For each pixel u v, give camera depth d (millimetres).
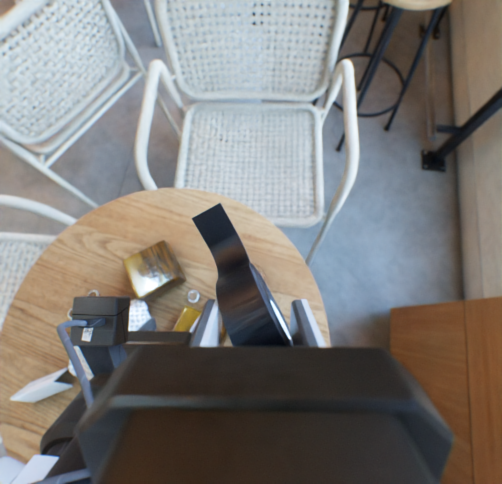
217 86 918
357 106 1170
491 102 1008
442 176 1355
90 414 85
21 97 783
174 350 99
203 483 62
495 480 565
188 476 64
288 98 926
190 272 516
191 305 499
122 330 241
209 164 929
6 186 1444
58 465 168
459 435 676
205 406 80
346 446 69
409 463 66
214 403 80
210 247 208
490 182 1143
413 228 1289
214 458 67
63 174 1449
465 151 1319
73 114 948
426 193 1334
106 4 818
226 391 82
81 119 992
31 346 492
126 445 70
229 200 553
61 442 213
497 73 1187
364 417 77
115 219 552
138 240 538
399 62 1556
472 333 679
